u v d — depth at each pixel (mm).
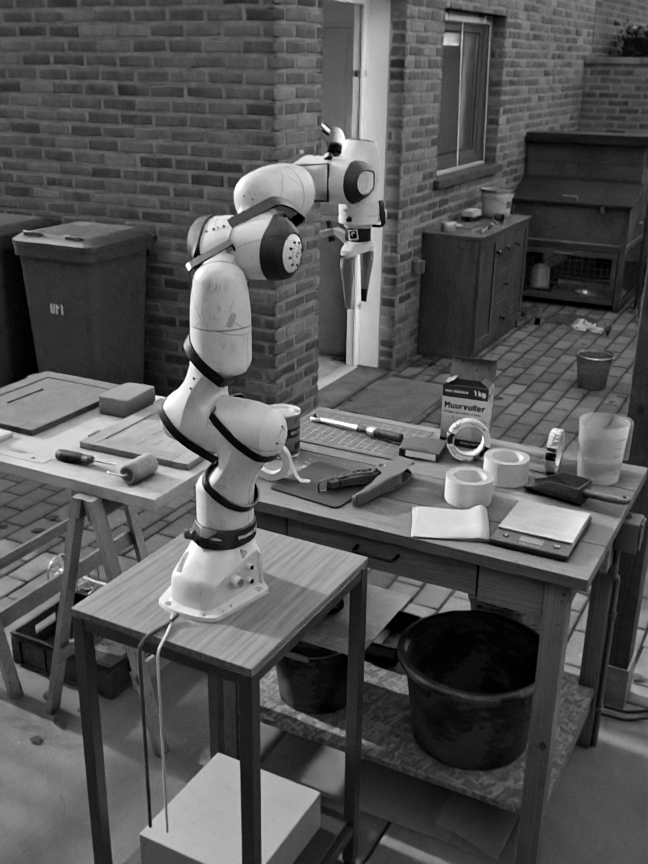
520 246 6763
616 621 2826
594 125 9059
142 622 1793
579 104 9026
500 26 6838
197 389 1753
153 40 4480
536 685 2108
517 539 2066
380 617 2499
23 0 4746
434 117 5964
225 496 1809
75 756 2689
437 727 2334
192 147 4560
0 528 3987
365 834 2430
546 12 7607
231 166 4495
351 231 2145
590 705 2691
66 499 4253
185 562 1843
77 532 2576
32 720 2833
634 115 8872
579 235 7478
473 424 2467
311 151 4670
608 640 2621
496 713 2265
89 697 1897
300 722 2522
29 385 3208
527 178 7812
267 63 4248
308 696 2526
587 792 2578
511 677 2543
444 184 6200
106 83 4677
